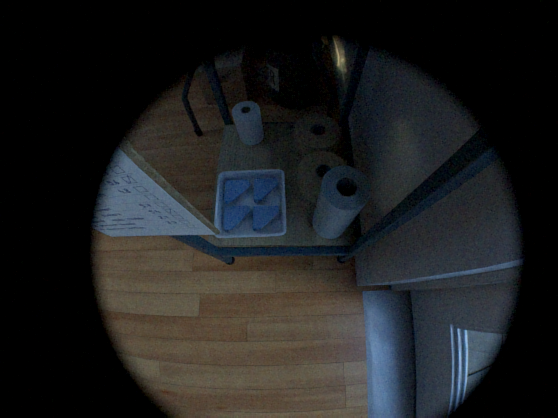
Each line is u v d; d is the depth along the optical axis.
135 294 0.637
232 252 0.543
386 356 0.647
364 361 0.642
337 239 0.556
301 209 0.570
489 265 0.211
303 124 0.571
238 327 0.641
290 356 0.632
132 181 0.152
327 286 0.693
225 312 0.649
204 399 0.577
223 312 0.649
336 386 0.618
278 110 0.863
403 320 0.679
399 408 0.606
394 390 0.620
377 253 0.556
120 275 0.646
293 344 0.641
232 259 0.679
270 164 0.598
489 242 0.211
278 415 0.584
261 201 0.563
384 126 0.480
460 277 0.387
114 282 0.638
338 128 0.577
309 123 0.574
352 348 0.650
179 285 0.658
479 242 0.227
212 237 0.533
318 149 0.559
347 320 0.671
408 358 0.649
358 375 0.630
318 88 0.917
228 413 0.573
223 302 0.656
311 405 0.599
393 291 0.700
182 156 0.776
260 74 0.922
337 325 0.665
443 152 0.283
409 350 0.655
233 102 0.854
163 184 0.165
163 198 0.188
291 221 0.560
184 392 0.576
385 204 0.501
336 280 0.700
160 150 0.778
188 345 0.615
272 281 0.684
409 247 0.396
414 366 0.643
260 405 0.588
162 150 0.778
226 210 0.526
